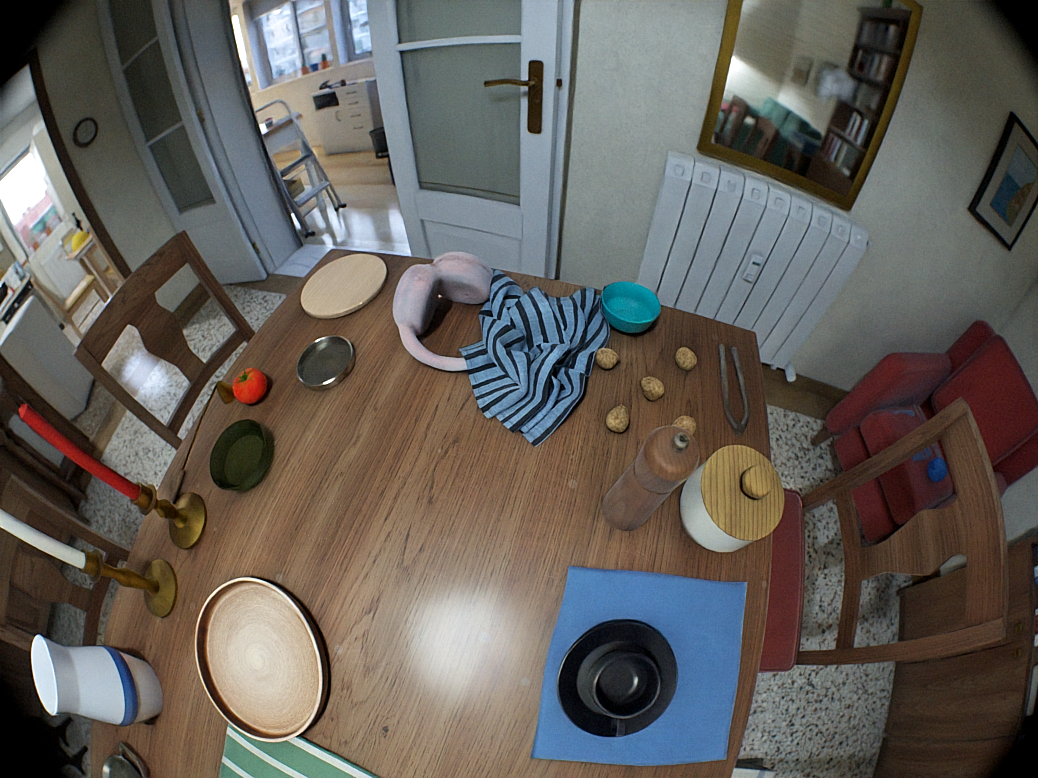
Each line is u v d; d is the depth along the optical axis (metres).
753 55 0.555
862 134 0.564
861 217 0.767
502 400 0.462
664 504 0.403
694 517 0.337
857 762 0.454
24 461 0.508
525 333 0.517
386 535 0.377
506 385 0.488
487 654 0.308
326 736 0.232
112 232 1.003
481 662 0.303
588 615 0.331
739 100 0.674
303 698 0.249
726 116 0.726
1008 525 0.456
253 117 1.275
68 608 0.554
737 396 0.493
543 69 0.681
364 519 0.386
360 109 2.704
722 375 0.505
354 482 0.412
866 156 0.603
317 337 0.549
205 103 0.954
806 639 0.827
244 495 0.388
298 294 0.616
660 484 0.272
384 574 0.351
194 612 0.283
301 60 2.648
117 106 0.656
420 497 0.406
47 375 0.895
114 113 0.662
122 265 1.141
